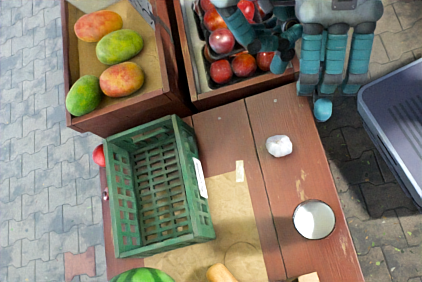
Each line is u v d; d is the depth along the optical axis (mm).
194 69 1028
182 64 1096
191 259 895
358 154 1696
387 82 1463
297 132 892
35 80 2582
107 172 907
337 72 587
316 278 754
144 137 966
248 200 886
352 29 1879
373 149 1681
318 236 703
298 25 662
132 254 821
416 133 1374
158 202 970
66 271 2062
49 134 2397
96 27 1032
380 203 1608
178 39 1132
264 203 871
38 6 2794
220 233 888
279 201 860
